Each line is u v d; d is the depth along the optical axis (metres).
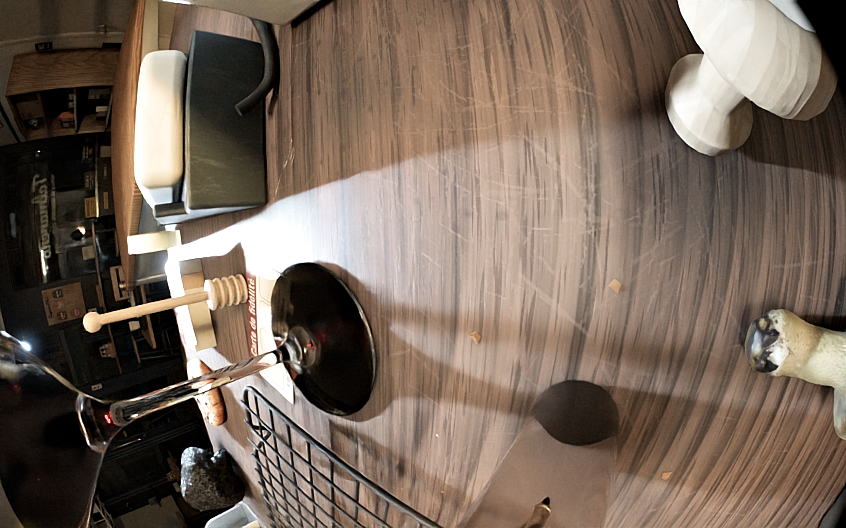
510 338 0.093
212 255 0.243
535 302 0.085
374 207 0.119
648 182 0.055
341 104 0.118
